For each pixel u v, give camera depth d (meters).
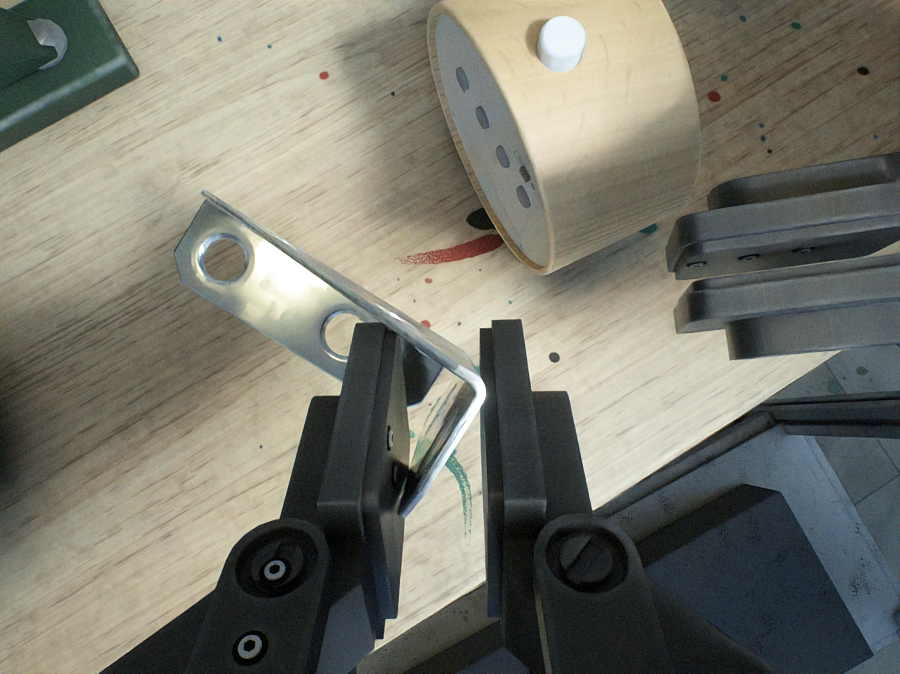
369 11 0.258
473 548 0.232
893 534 1.039
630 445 0.238
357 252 0.245
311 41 0.256
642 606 0.069
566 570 0.073
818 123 0.255
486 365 0.099
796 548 0.789
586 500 0.087
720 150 0.253
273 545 0.077
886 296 0.102
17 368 0.238
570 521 0.078
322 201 0.248
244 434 0.236
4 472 0.233
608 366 0.241
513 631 0.083
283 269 0.166
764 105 0.256
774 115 0.255
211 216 0.166
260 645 0.066
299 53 0.255
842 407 0.754
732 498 0.859
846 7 0.262
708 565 0.784
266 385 0.238
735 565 0.785
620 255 0.247
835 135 0.254
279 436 0.236
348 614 0.079
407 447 0.120
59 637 0.226
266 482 0.234
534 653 0.081
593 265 0.246
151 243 0.245
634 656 0.064
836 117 0.255
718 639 0.071
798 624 0.777
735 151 0.253
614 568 0.075
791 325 0.112
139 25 0.256
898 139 0.255
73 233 0.245
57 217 0.245
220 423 0.236
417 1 0.259
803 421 0.863
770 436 0.906
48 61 0.236
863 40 0.260
